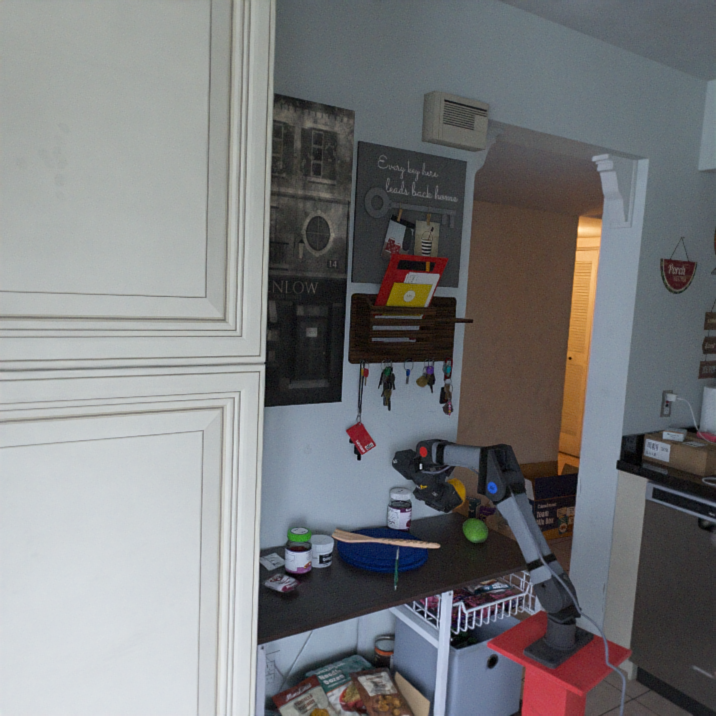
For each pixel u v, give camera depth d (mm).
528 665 1347
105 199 881
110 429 928
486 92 2004
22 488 872
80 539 922
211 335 988
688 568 2376
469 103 1905
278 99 1604
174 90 912
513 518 1469
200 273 966
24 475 871
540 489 4038
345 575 1629
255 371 1033
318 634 1926
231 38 952
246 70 963
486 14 1965
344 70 1731
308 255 1705
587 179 2994
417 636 1805
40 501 887
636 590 2561
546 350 4389
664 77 2464
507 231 4052
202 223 958
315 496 1857
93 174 869
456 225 1988
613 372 2635
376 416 1937
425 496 1761
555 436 4555
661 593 2470
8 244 826
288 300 1691
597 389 2703
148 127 899
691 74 2547
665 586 2455
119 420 935
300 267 1697
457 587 1614
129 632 978
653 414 2713
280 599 1490
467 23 1931
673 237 2628
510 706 1822
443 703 1647
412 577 1636
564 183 3133
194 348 973
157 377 949
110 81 866
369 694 1683
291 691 1683
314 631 1916
